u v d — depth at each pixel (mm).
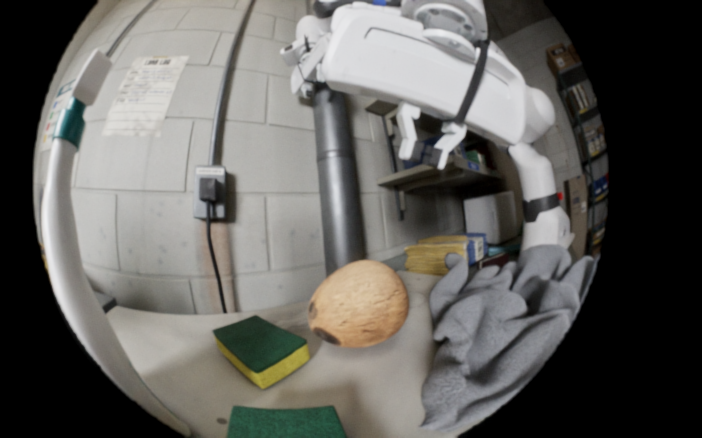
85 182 220
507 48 1105
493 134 117
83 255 174
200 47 446
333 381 114
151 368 64
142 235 302
